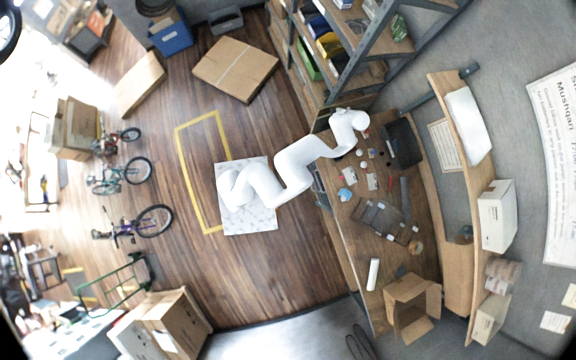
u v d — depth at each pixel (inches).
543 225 10.70
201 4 67.71
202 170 75.21
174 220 71.82
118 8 39.60
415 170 45.34
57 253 52.39
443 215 40.17
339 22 28.77
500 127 18.90
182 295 62.50
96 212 66.58
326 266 75.27
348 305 65.30
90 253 62.51
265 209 44.39
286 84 81.96
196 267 70.44
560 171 7.31
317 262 75.18
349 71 32.86
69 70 70.53
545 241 9.63
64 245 58.28
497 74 15.84
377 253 42.29
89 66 73.38
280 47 78.00
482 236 20.18
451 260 29.41
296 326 61.89
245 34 83.45
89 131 65.82
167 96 76.94
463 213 32.66
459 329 25.97
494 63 15.47
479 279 19.67
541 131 10.29
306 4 41.57
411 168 45.28
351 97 60.17
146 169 72.71
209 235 72.68
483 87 19.78
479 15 13.21
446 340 25.55
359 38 28.67
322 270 74.95
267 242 74.49
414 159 44.50
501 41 12.08
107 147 64.17
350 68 32.05
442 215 40.58
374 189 43.75
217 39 82.03
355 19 29.26
